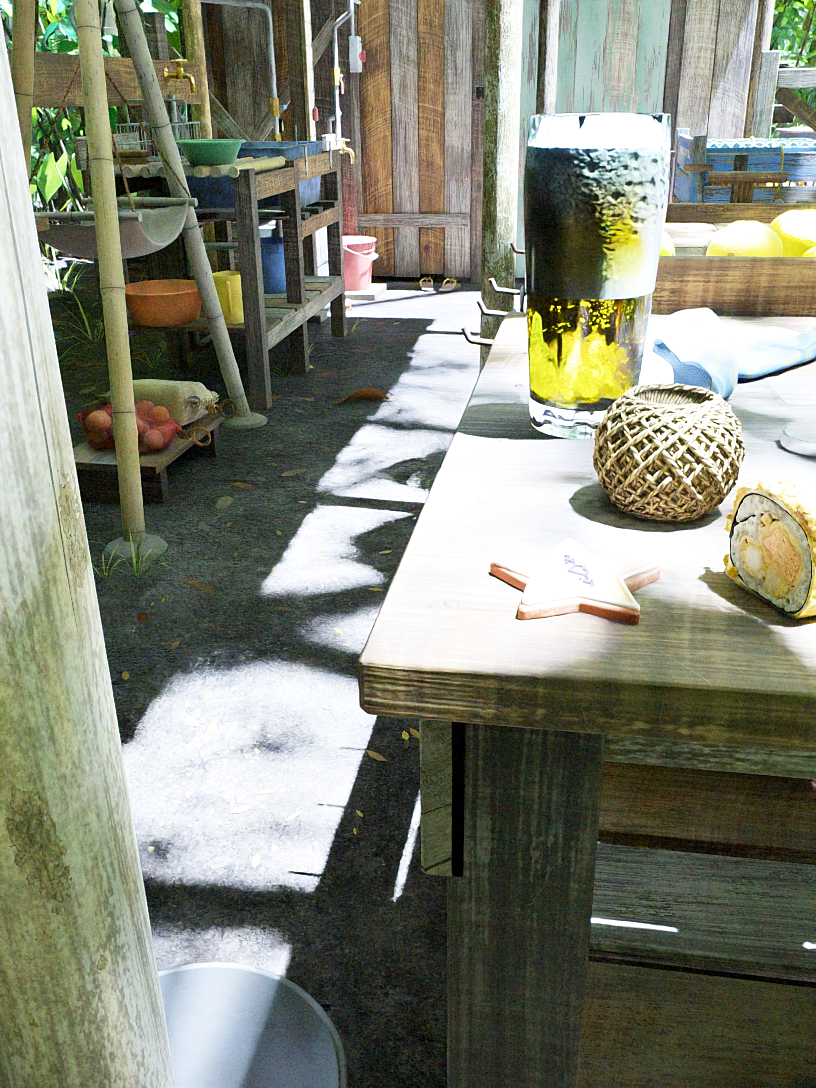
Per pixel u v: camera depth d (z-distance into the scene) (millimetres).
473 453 556
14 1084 403
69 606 341
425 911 1348
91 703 361
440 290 5586
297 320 3832
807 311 885
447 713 355
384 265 5897
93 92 2274
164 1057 451
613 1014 851
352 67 5254
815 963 898
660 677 338
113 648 2007
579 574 394
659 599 390
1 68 285
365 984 1238
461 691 350
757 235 1078
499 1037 445
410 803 1554
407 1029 1177
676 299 900
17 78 2482
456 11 5288
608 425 454
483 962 428
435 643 361
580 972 421
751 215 2208
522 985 430
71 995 390
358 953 1283
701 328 702
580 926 411
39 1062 398
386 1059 1141
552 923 413
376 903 1362
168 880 1408
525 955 422
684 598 391
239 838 1486
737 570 397
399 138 5595
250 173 3211
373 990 1230
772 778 1141
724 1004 859
